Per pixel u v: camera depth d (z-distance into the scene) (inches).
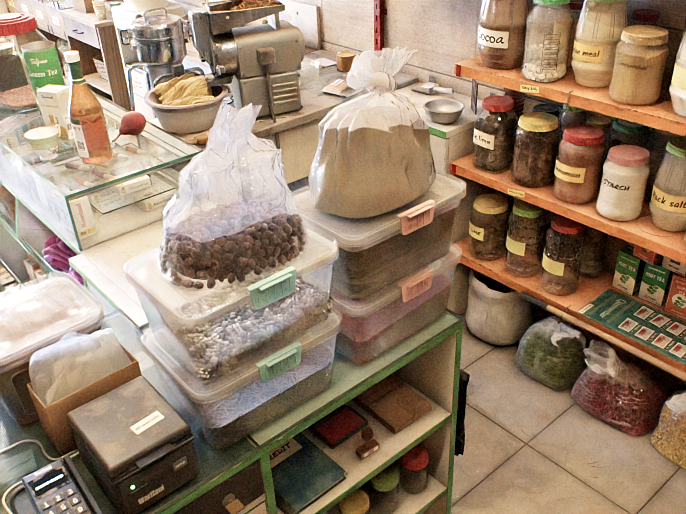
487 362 108.23
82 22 169.92
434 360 63.04
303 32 134.19
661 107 76.25
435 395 65.03
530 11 86.10
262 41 97.10
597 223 85.07
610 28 78.17
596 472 89.41
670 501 85.22
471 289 109.69
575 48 81.74
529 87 85.11
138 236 72.66
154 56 103.44
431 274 53.67
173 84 102.09
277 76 100.30
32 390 46.37
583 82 82.70
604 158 91.91
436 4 107.61
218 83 99.16
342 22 125.75
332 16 127.21
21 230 84.97
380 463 59.56
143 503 42.73
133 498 42.01
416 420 63.65
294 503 55.66
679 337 87.47
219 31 93.98
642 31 74.99
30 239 86.15
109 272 66.93
